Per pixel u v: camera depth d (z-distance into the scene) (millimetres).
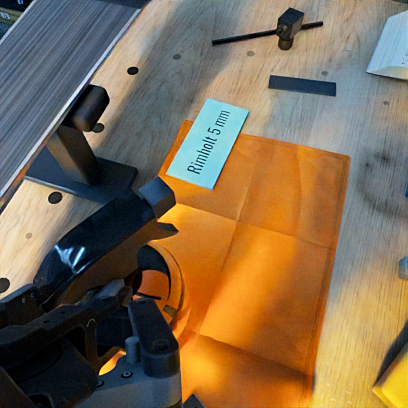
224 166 472
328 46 577
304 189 454
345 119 507
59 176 458
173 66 563
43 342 118
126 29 349
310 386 343
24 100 307
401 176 461
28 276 410
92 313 146
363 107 516
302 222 433
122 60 572
